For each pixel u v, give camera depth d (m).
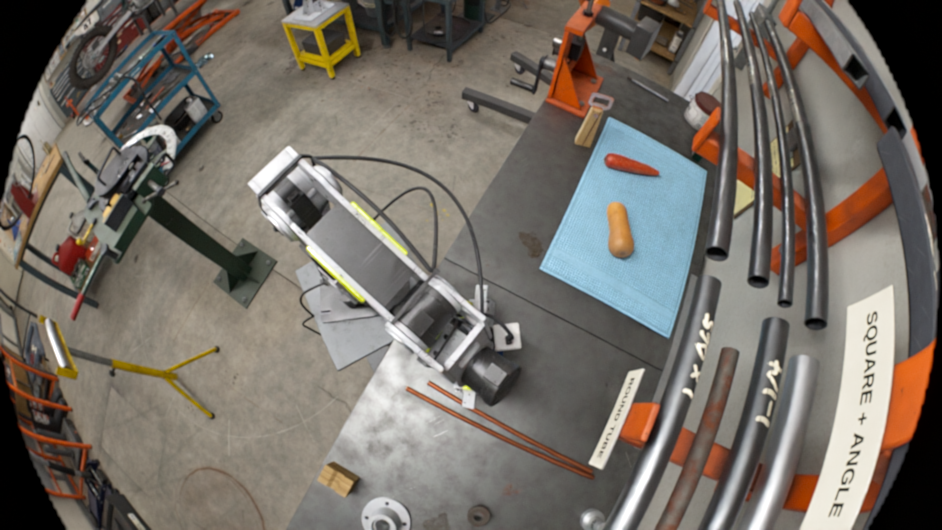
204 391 1.429
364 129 1.970
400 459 0.591
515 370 0.407
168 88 1.549
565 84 0.821
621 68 0.973
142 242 1.695
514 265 0.724
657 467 0.215
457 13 2.460
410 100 2.059
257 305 1.591
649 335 0.680
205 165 1.890
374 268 0.362
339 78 2.143
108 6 1.097
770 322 0.258
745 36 0.457
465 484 0.579
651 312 0.694
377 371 0.645
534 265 0.725
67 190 1.879
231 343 1.520
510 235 0.747
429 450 0.599
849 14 0.176
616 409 0.275
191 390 1.424
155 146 1.606
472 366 0.412
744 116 0.775
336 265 0.349
